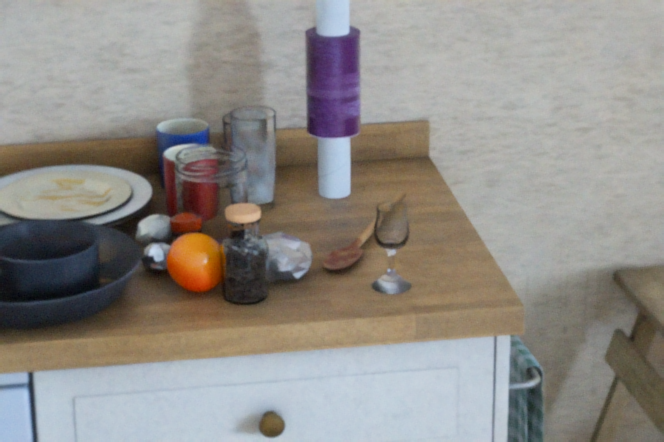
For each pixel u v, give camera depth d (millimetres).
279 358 2149
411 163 2665
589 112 2721
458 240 2363
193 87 2605
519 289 2819
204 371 2140
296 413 2180
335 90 2443
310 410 2181
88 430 2143
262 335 2112
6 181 2530
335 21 2423
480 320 2151
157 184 2588
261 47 2598
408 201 2508
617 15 2667
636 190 2785
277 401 2169
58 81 2569
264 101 2631
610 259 2824
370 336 2135
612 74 2703
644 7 2669
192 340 2100
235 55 2596
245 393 2158
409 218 2443
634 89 2718
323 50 2424
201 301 2178
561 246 2801
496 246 2783
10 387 2113
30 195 2494
